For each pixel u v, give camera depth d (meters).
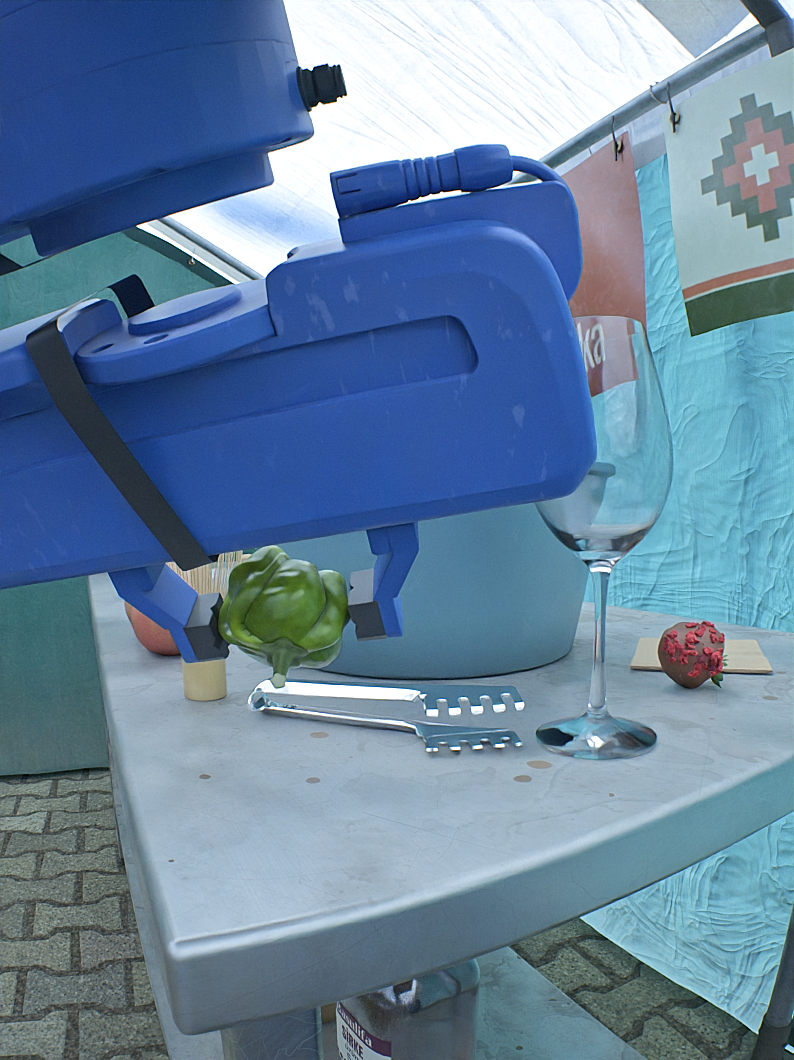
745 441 0.966
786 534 0.889
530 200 0.148
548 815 0.266
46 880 1.490
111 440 0.160
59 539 0.187
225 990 0.182
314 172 1.659
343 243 0.156
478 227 0.142
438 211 0.151
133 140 0.111
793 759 0.305
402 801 0.288
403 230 0.154
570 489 0.174
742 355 0.961
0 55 0.099
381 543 0.193
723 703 0.402
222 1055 0.764
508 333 0.152
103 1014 1.023
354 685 0.401
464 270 0.145
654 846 0.258
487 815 0.270
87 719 2.236
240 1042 0.206
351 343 0.158
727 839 0.282
